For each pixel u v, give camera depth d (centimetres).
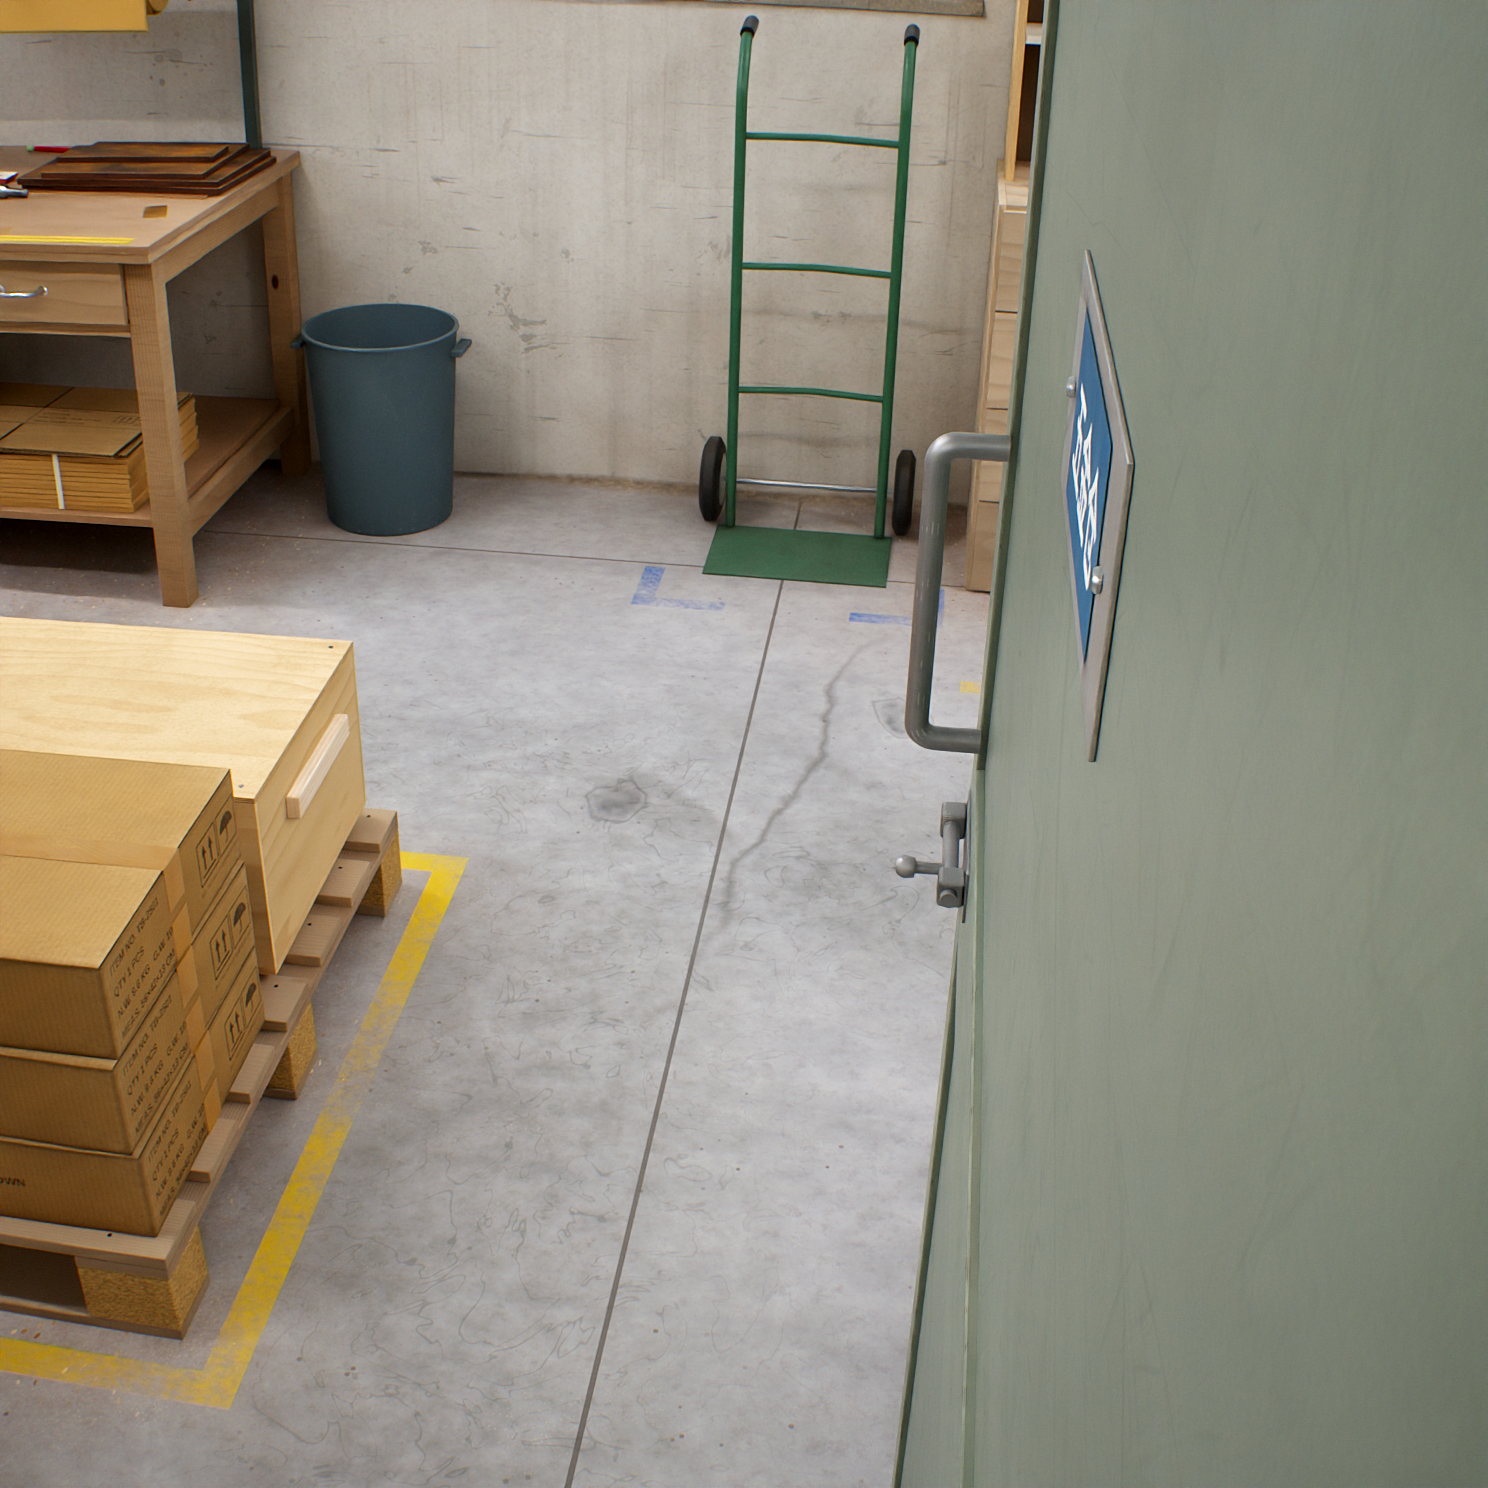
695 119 408.8
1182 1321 29.4
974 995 100.0
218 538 418.4
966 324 425.1
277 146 421.4
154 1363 209.5
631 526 431.2
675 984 279.0
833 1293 224.8
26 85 419.6
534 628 382.9
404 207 425.7
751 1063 263.4
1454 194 18.7
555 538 423.8
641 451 449.1
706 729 348.1
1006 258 368.6
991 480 391.9
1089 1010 47.6
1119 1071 40.5
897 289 398.0
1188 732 34.9
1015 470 111.1
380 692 356.4
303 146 420.8
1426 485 19.2
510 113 412.4
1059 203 86.8
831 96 403.1
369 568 406.3
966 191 410.1
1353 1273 19.3
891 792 330.3
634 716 351.5
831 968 283.9
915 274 420.7
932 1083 260.7
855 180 411.7
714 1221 235.2
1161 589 40.4
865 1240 233.1
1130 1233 36.3
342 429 408.8
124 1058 199.0
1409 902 18.7
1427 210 19.8
